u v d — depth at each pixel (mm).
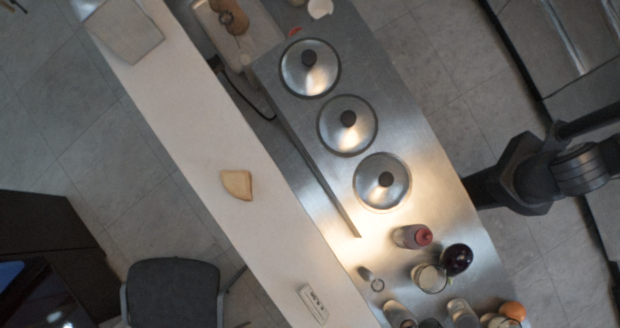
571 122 680
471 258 655
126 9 363
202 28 635
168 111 496
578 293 1743
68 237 1430
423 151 716
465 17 1360
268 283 577
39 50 1343
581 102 1165
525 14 1113
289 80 526
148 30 423
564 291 1738
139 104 491
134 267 1212
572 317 1782
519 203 802
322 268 571
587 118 624
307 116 548
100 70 1396
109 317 1417
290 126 563
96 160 1518
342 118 511
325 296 585
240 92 670
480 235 769
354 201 589
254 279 1700
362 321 598
